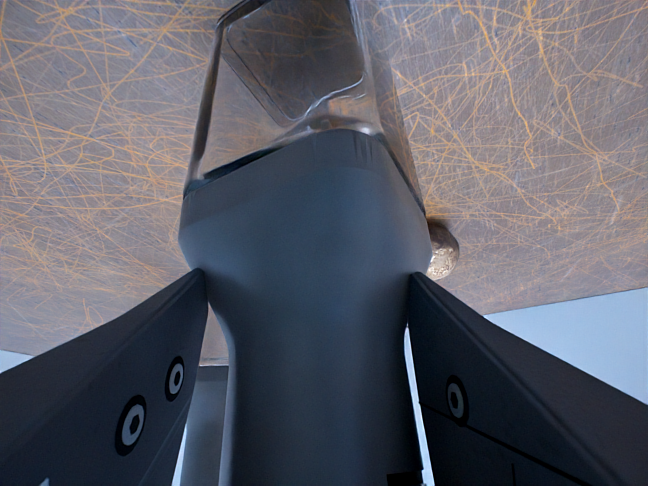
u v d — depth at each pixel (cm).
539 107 18.7
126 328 5.7
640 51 16.3
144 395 5.9
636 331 39.9
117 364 5.1
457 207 26.0
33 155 19.9
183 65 15.8
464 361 6.0
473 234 29.4
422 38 15.3
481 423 5.5
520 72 16.9
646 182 24.6
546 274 37.0
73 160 20.3
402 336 8.3
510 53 16.1
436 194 24.6
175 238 27.8
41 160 20.2
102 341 5.3
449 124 19.4
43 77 16.0
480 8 14.4
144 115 18.0
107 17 14.0
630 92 18.2
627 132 20.6
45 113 17.6
